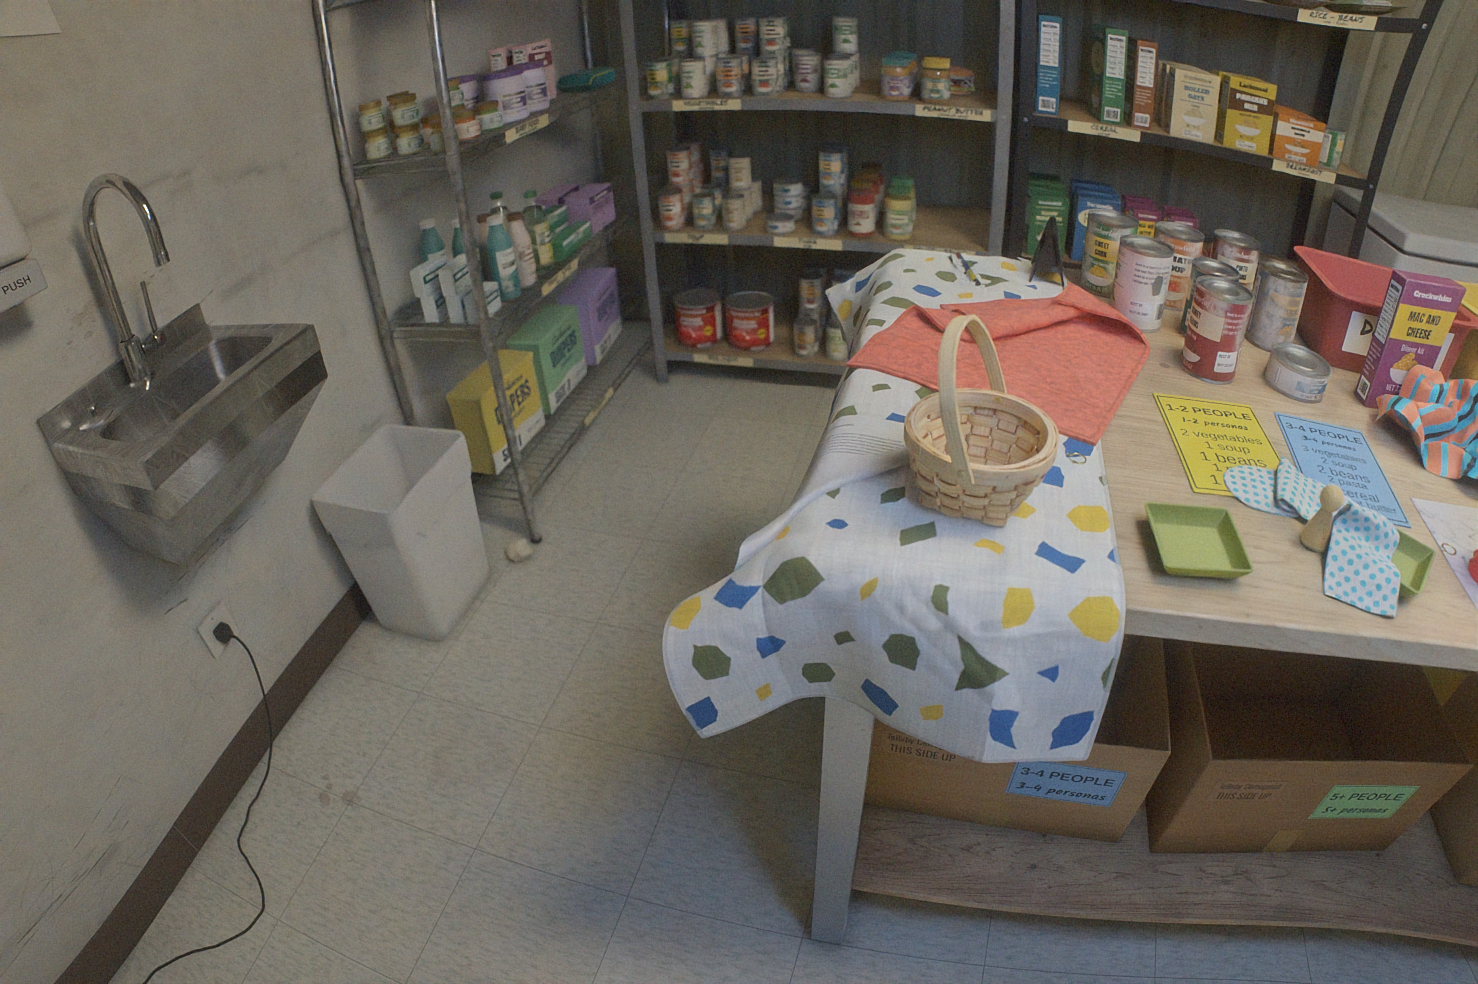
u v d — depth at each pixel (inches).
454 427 84.40
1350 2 54.79
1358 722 43.35
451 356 81.84
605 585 74.85
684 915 48.61
